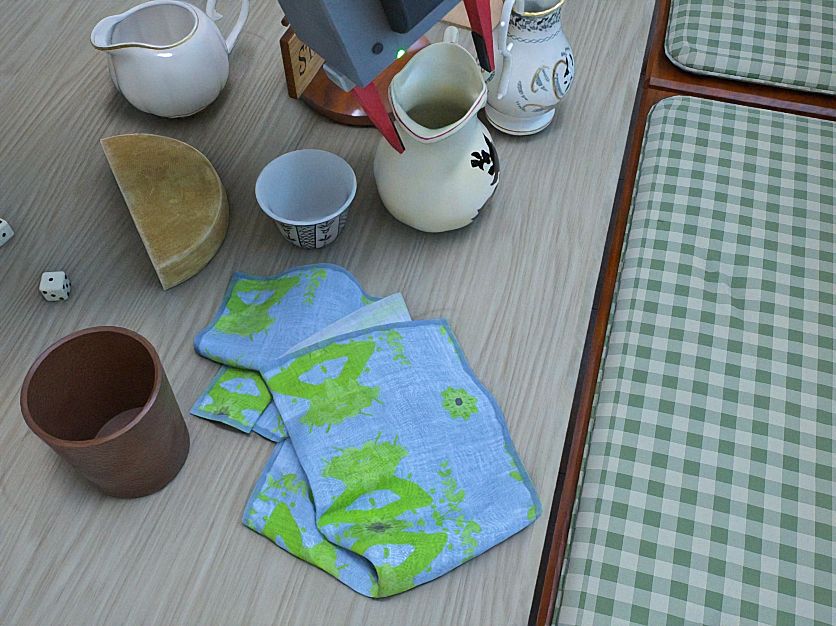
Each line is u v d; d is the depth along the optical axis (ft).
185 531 1.585
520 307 1.870
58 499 1.624
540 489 1.627
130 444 1.427
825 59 3.674
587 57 2.351
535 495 1.581
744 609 2.340
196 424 1.712
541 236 1.986
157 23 2.235
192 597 1.516
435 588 1.521
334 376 1.684
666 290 2.974
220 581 1.531
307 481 1.628
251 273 1.930
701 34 3.779
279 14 2.471
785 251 3.058
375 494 1.582
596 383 2.893
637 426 2.673
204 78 2.091
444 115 1.966
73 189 2.082
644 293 2.975
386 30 1.365
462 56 1.805
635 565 2.421
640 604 2.356
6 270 1.940
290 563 1.549
